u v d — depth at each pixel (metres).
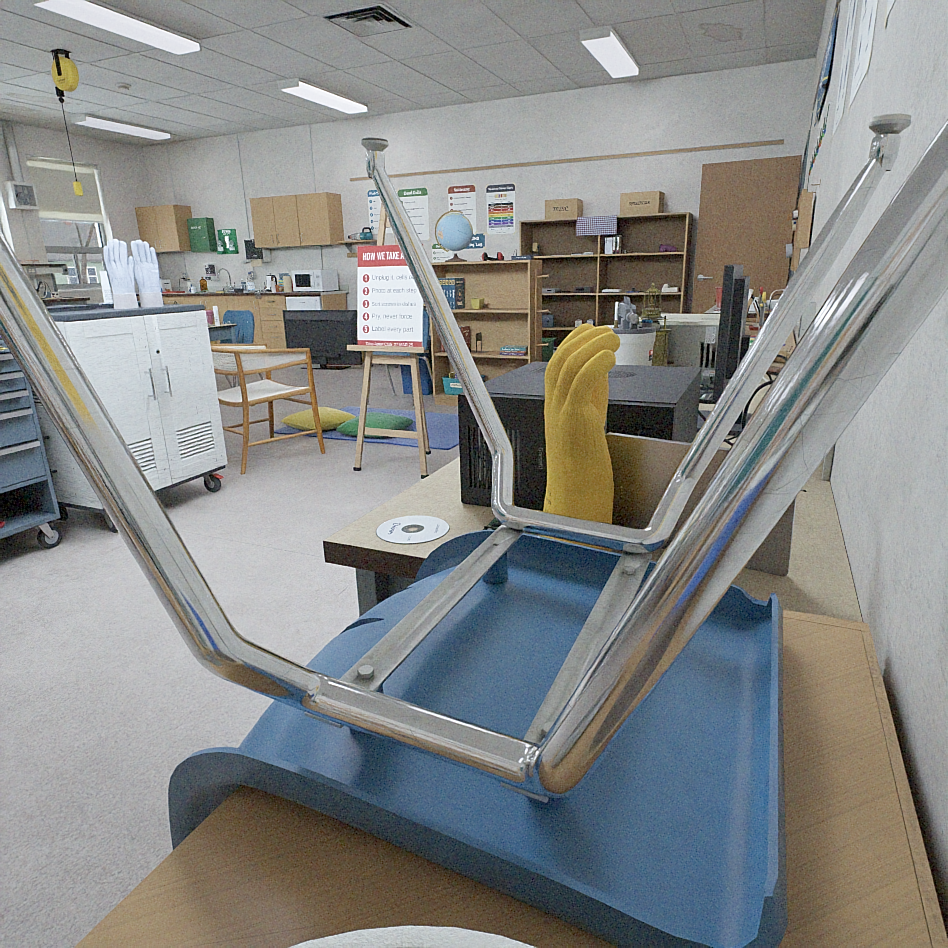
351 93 6.917
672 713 0.495
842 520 1.026
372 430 3.833
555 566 0.720
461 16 4.874
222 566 2.665
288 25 4.978
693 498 0.899
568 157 7.164
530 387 1.149
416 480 3.697
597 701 0.255
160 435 3.154
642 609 0.236
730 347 1.494
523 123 7.252
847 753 0.475
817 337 0.185
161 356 3.115
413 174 7.924
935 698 0.464
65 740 1.684
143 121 7.949
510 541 0.670
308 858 0.400
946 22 0.668
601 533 0.650
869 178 0.536
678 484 0.650
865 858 0.391
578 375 0.833
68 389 0.330
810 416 0.188
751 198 6.323
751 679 0.545
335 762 0.436
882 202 0.970
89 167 8.838
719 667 0.563
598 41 5.250
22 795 1.508
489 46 5.555
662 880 0.369
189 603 0.346
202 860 0.400
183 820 0.481
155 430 3.125
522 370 1.341
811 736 0.493
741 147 6.479
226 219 9.225
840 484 1.096
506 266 5.427
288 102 7.222
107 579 2.574
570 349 0.879
